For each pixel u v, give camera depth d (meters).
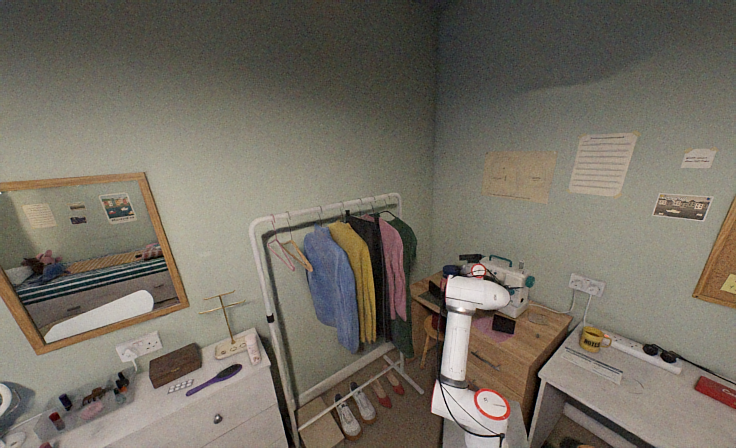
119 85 0.950
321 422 1.586
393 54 1.608
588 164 1.286
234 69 1.144
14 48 0.800
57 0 0.826
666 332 1.200
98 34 0.892
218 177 1.206
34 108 0.849
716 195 0.996
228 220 1.275
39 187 0.882
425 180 2.057
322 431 1.534
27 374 0.986
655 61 1.040
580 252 1.401
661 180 1.102
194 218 1.188
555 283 1.541
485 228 1.832
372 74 1.554
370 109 1.604
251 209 1.327
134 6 0.926
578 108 1.267
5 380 0.956
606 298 1.356
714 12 0.908
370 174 1.722
